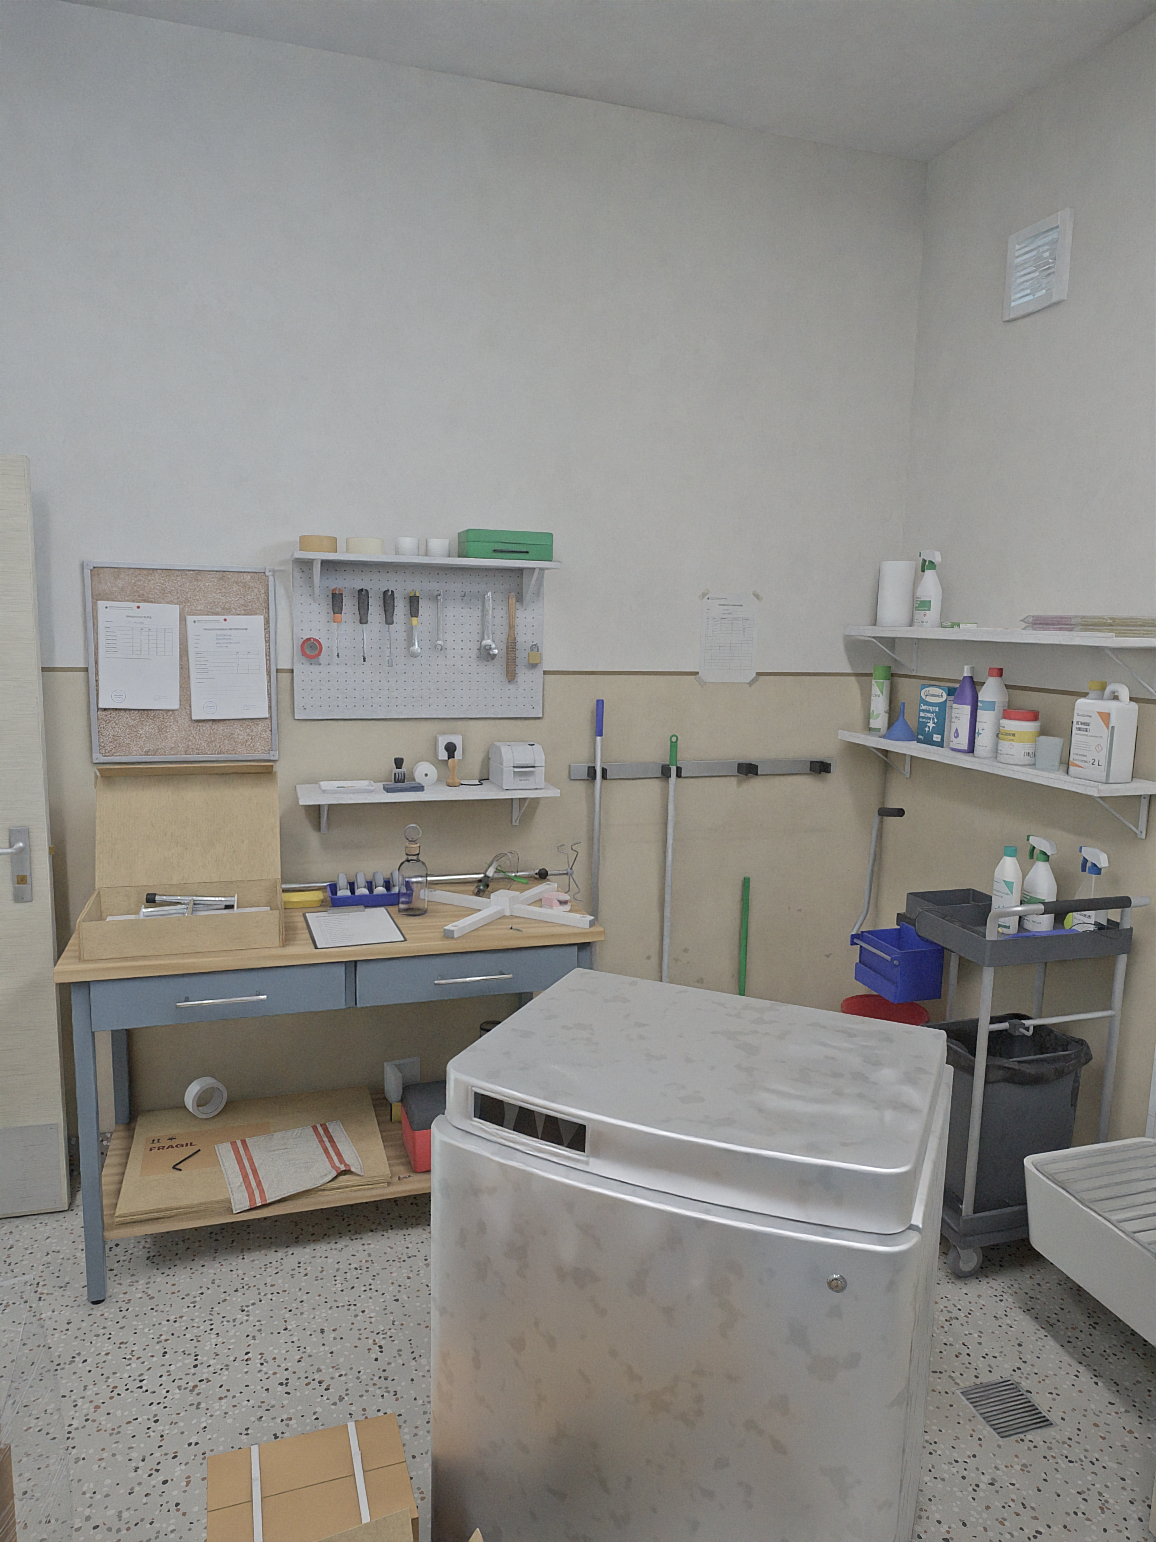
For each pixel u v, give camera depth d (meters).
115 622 2.857
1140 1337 2.464
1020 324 3.019
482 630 3.173
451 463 3.084
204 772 2.778
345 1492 1.648
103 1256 2.478
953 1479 2.041
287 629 3.011
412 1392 2.235
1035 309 2.937
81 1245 2.720
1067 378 2.851
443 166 2.953
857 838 3.721
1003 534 3.108
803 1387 1.381
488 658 3.192
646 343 3.211
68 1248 2.706
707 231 3.217
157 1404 2.184
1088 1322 2.513
